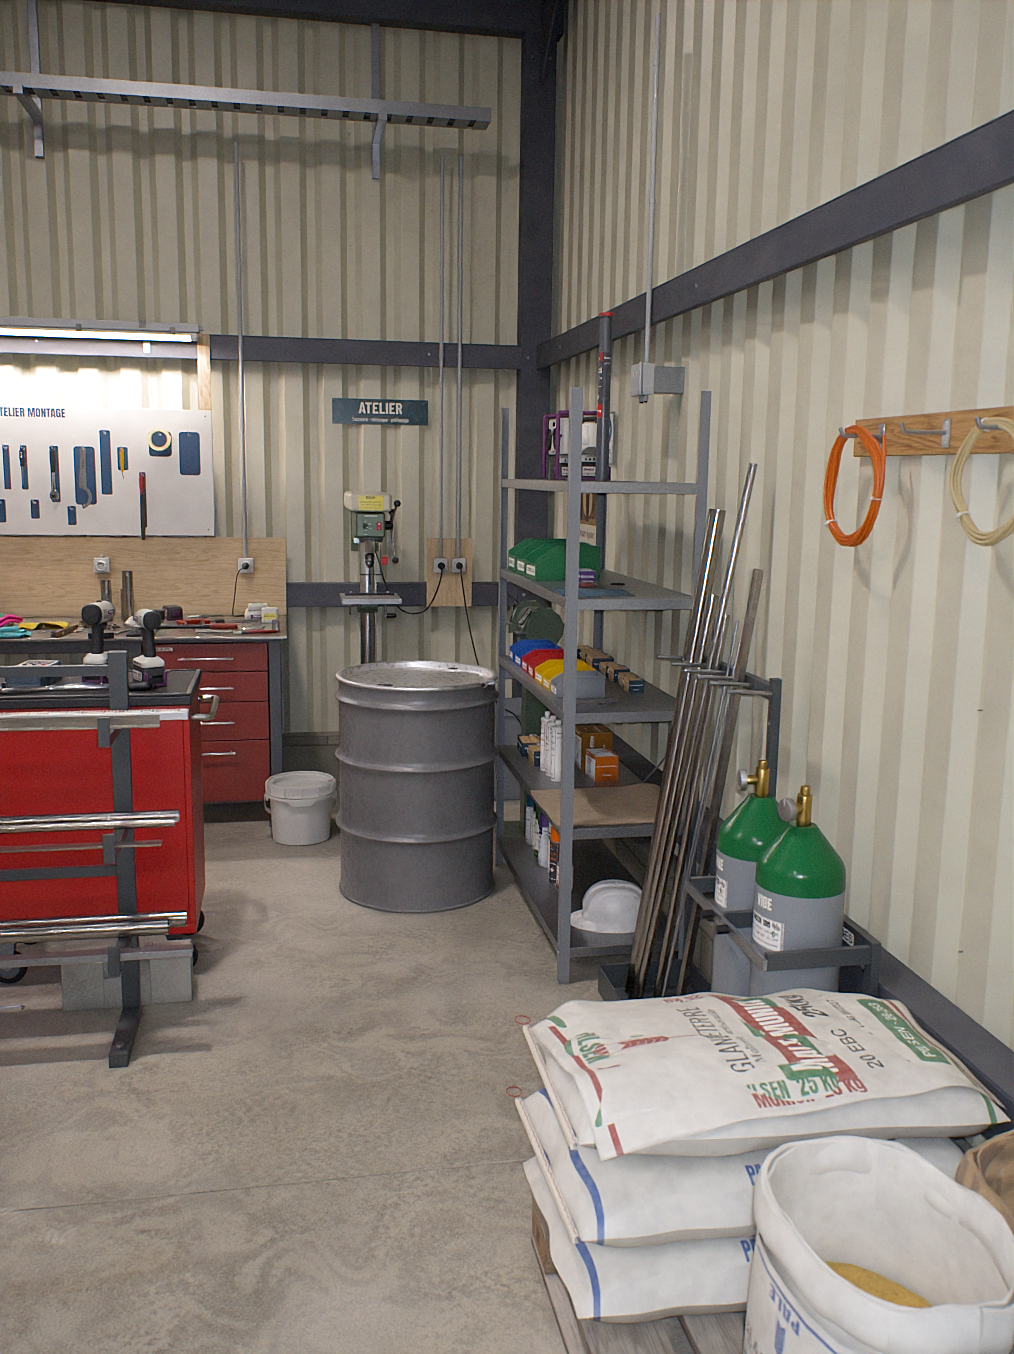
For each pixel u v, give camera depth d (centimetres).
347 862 451.0
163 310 580.8
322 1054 332.0
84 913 368.9
